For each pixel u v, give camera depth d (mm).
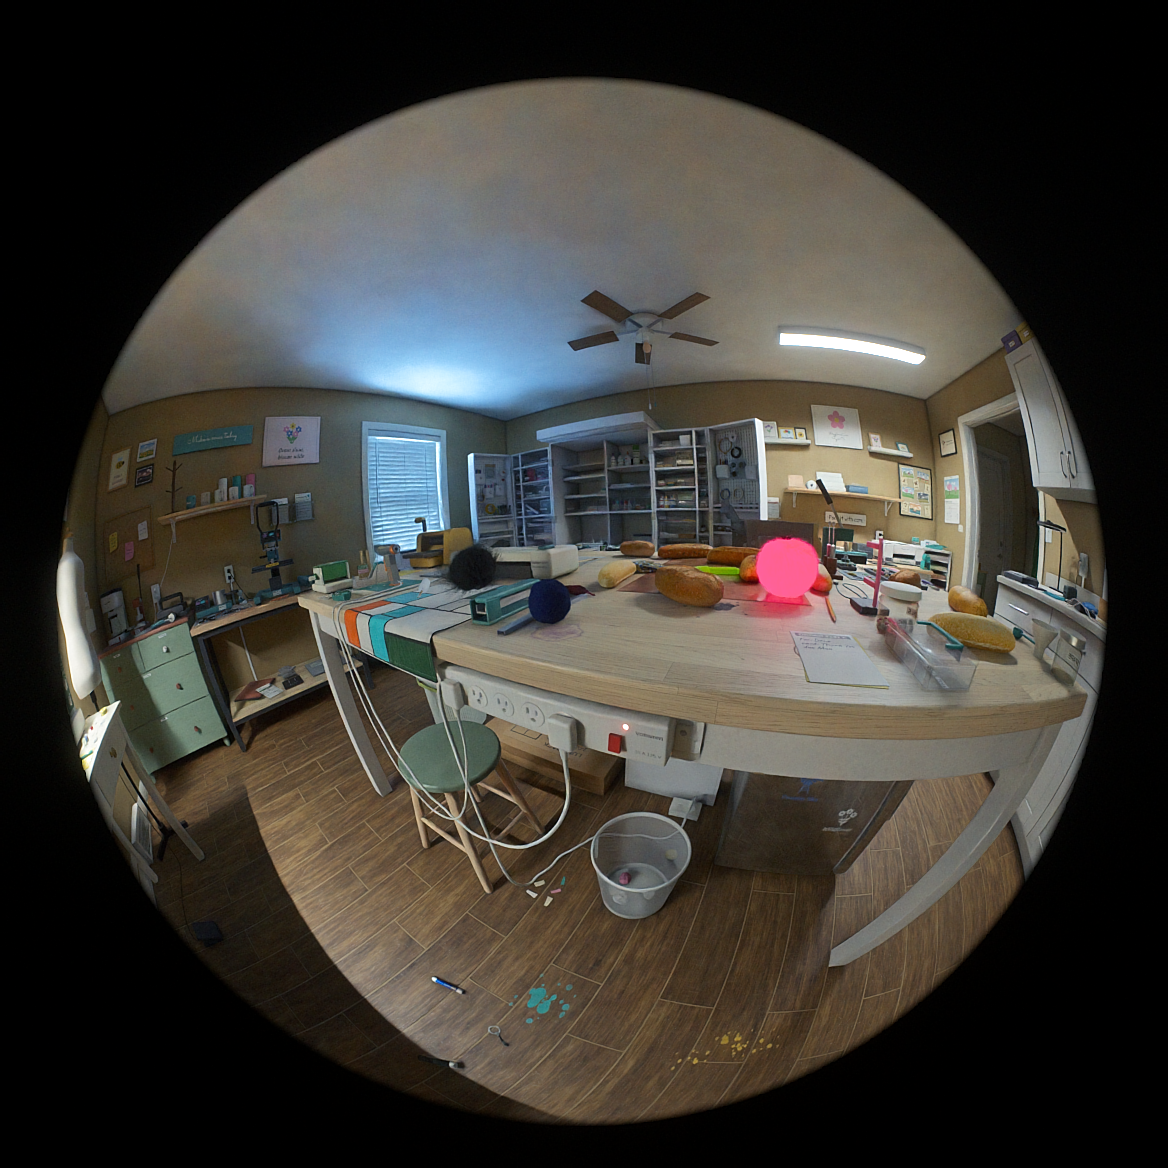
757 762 288
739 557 857
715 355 1992
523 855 861
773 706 227
